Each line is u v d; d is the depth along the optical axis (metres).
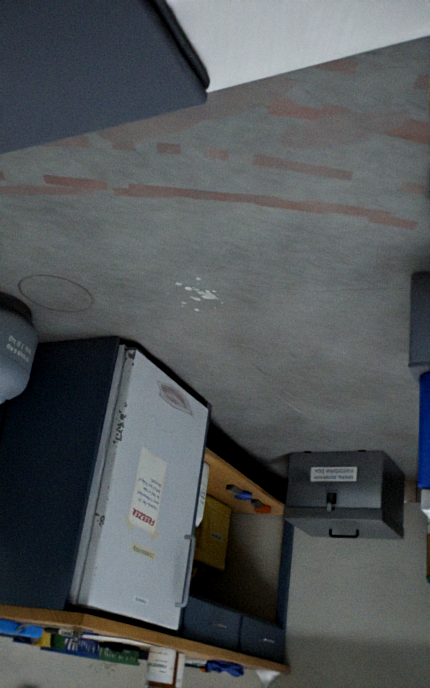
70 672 2.879
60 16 0.302
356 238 1.712
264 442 3.176
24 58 0.326
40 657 2.733
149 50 0.312
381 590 3.250
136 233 1.820
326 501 3.074
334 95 1.321
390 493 3.081
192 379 2.636
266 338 2.253
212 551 3.367
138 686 3.287
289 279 1.919
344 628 3.250
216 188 1.613
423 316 1.743
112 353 2.356
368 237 1.702
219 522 3.444
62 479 2.229
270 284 1.956
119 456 2.221
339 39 0.315
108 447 2.236
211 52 0.331
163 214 1.730
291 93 1.331
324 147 1.448
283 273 1.896
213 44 0.327
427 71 1.244
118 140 1.513
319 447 3.136
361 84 1.290
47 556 2.133
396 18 0.302
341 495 3.054
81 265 2.001
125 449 2.252
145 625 2.446
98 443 2.241
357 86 1.295
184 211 1.708
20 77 0.338
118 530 2.187
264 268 1.887
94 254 1.939
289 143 1.451
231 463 3.537
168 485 2.464
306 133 1.419
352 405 2.653
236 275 1.938
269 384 2.581
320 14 0.305
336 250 1.768
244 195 1.622
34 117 0.361
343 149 1.446
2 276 2.121
